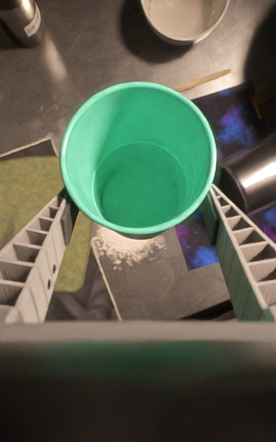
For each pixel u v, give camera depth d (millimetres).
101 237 547
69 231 145
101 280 545
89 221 545
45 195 544
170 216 237
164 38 504
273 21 561
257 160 457
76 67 552
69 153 152
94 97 149
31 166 544
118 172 243
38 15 513
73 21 553
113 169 237
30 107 549
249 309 101
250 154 467
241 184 450
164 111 166
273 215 554
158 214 237
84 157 178
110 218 238
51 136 549
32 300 102
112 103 160
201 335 61
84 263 543
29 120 548
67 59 552
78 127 154
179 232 550
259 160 456
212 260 551
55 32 552
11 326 63
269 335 61
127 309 546
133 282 547
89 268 545
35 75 550
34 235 126
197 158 170
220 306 1451
